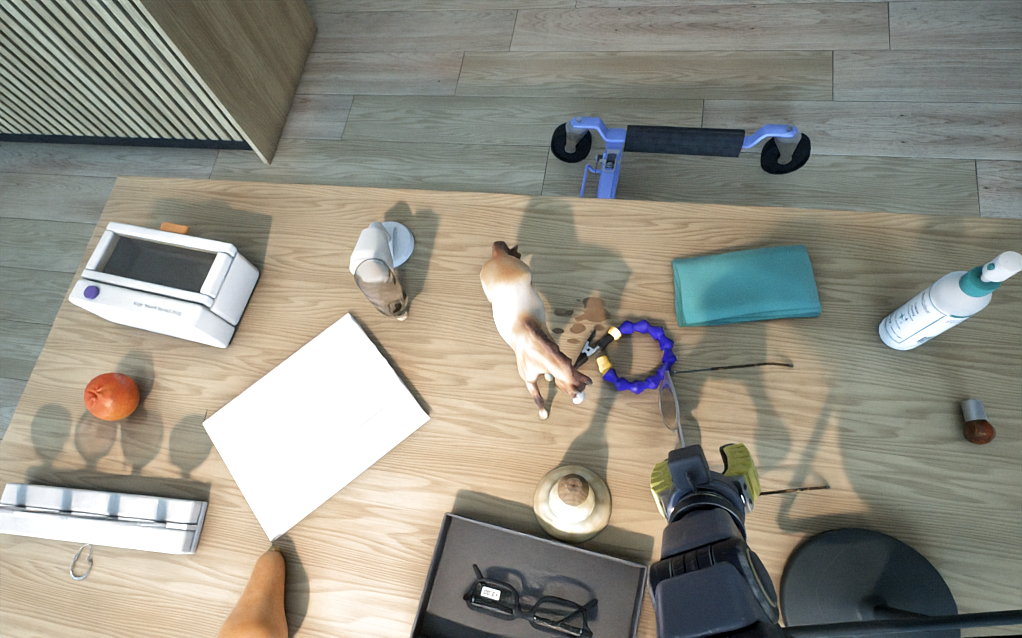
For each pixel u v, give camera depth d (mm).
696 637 209
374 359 585
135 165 1795
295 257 655
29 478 616
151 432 610
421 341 594
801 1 1585
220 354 628
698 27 1614
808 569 457
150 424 614
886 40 1500
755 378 526
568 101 1603
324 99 1757
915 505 472
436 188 1579
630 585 483
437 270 618
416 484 545
